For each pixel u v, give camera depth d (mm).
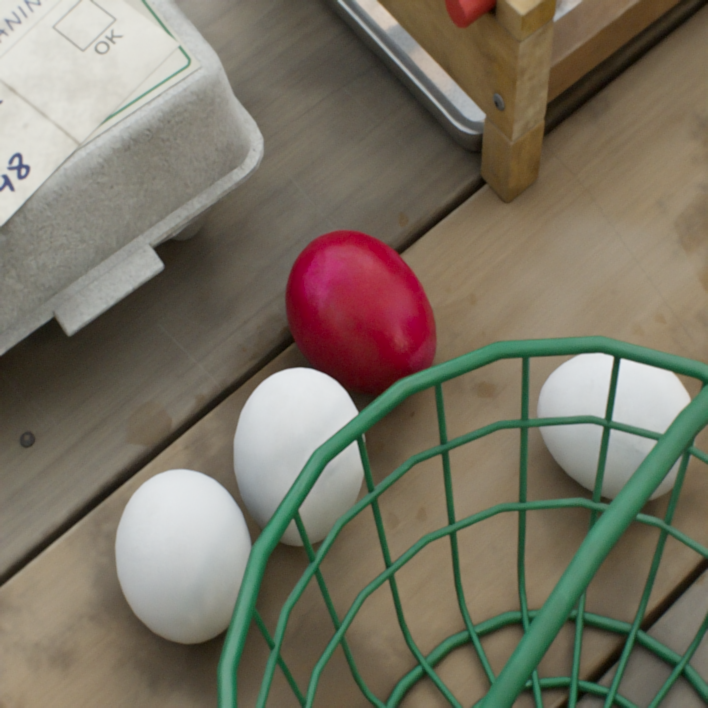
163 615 498
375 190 625
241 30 666
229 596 502
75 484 564
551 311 598
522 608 535
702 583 544
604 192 624
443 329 594
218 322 596
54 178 533
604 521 343
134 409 579
